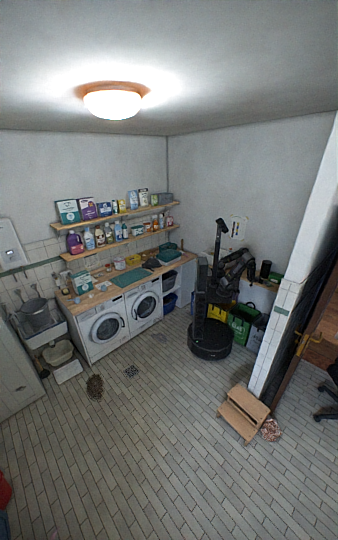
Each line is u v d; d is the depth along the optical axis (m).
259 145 2.022
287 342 1.907
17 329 2.387
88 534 1.400
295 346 2.526
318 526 1.391
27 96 0.933
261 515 1.444
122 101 0.874
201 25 0.487
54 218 2.227
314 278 1.568
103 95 0.847
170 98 1.064
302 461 1.688
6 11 0.415
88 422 2.004
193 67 0.711
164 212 3.257
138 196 2.836
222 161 2.354
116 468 1.696
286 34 0.539
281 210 2.093
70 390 2.293
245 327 2.582
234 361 2.534
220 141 2.286
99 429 1.948
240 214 2.431
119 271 2.812
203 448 1.789
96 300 2.243
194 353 2.558
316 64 0.732
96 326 2.331
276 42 0.576
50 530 1.422
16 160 1.846
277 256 2.295
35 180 1.992
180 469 1.674
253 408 1.816
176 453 1.766
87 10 0.422
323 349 2.637
